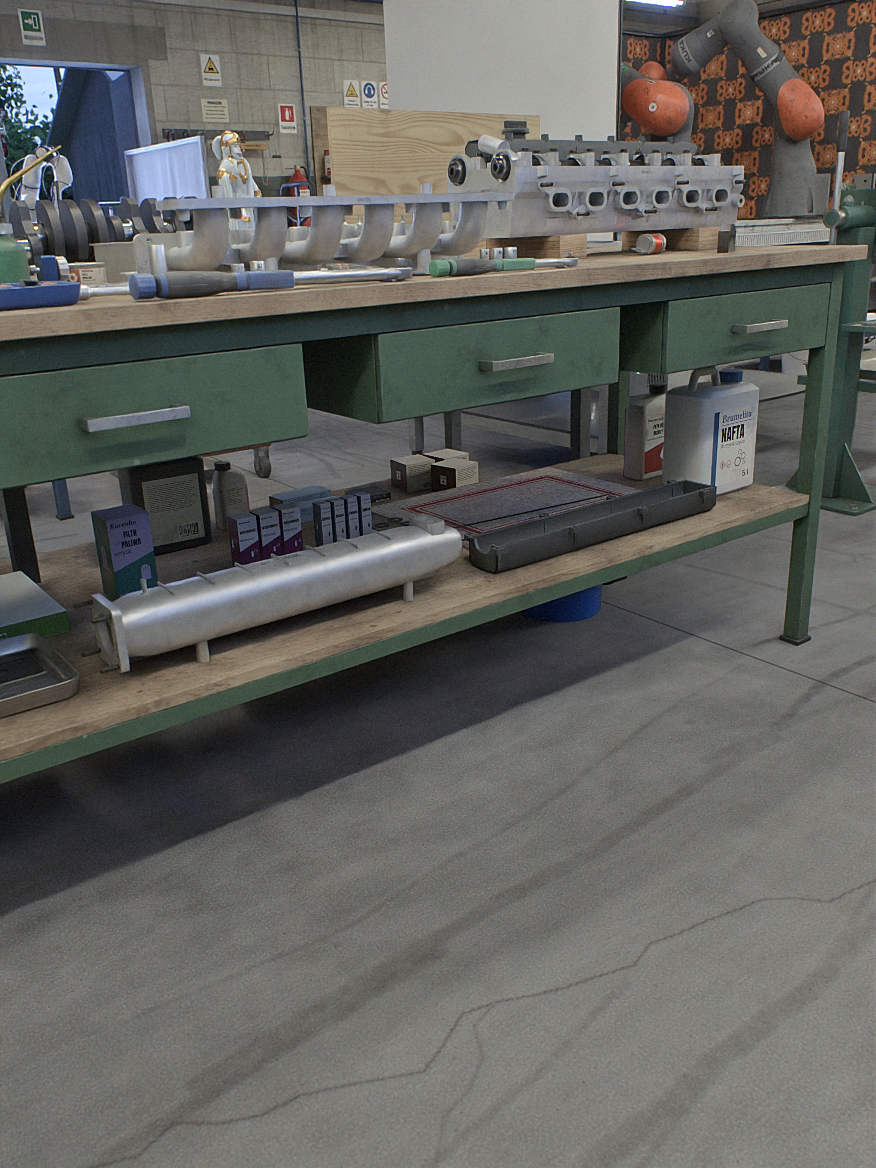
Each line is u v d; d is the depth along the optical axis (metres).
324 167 8.316
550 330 1.604
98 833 1.687
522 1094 1.153
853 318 3.201
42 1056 1.233
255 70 7.779
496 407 4.032
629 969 1.338
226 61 7.627
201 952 1.400
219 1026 1.269
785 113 3.704
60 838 1.677
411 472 2.945
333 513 1.938
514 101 3.350
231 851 1.624
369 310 1.390
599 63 3.038
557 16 3.122
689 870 1.534
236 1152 1.095
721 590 2.657
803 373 5.661
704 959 1.350
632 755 1.865
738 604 2.558
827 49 4.087
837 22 4.029
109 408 1.207
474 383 1.537
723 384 2.196
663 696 2.088
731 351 1.894
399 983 1.329
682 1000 1.282
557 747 1.904
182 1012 1.294
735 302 1.864
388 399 1.449
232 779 1.837
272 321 1.306
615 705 2.058
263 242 1.411
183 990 1.331
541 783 1.785
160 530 2.445
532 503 2.192
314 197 1.412
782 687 2.107
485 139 1.840
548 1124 1.114
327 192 1.520
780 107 3.708
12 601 1.633
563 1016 1.264
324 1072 1.194
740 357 1.915
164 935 1.437
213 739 1.983
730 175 2.093
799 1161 1.060
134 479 2.379
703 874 1.523
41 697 1.332
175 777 1.851
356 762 1.878
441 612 1.622
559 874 1.536
